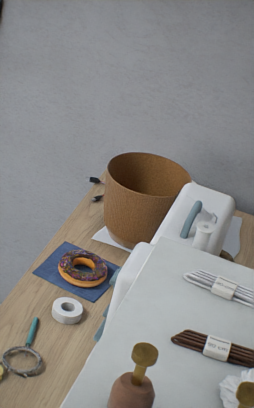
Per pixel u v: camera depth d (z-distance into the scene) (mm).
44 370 1704
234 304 962
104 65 2292
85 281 1917
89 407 795
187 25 2173
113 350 863
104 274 1939
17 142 2481
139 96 2301
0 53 2369
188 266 1002
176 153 2343
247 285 995
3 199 2584
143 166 2139
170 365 862
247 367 882
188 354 880
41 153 2473
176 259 1008
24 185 2539
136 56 2253
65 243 2051
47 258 1991
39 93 2388
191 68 2222
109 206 2040
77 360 1745
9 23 2320
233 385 828
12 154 2504
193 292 965
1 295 2753
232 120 2251
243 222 2283
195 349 885
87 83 2331
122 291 1526
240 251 2172
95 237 2096
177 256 1014
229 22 2136
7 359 1707
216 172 2332
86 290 1927
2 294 2750
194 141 2311
